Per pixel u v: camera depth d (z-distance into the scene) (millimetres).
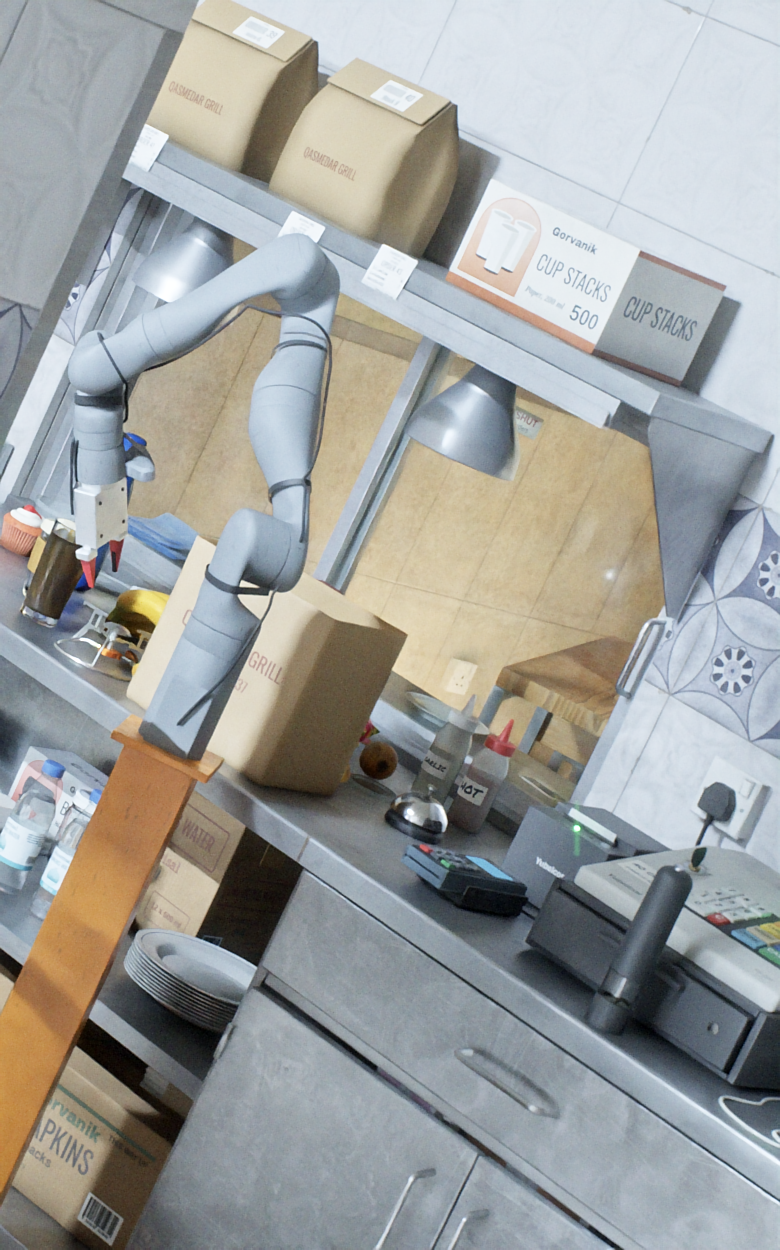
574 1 5101
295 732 4542
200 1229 4412
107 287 5675
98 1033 5086
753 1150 3880
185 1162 4447
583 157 5042
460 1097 4172
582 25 5083
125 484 4747
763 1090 4128
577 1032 4065
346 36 5394
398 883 4345
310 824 4449
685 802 4740
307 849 4386
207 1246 4399
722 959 4130
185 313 4560
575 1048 4063
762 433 4717
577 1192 4037
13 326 3283
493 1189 4118
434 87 5256
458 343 4735
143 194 5638
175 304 4576
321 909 4365
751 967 4123
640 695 4819
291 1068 4355
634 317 4671
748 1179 3890
